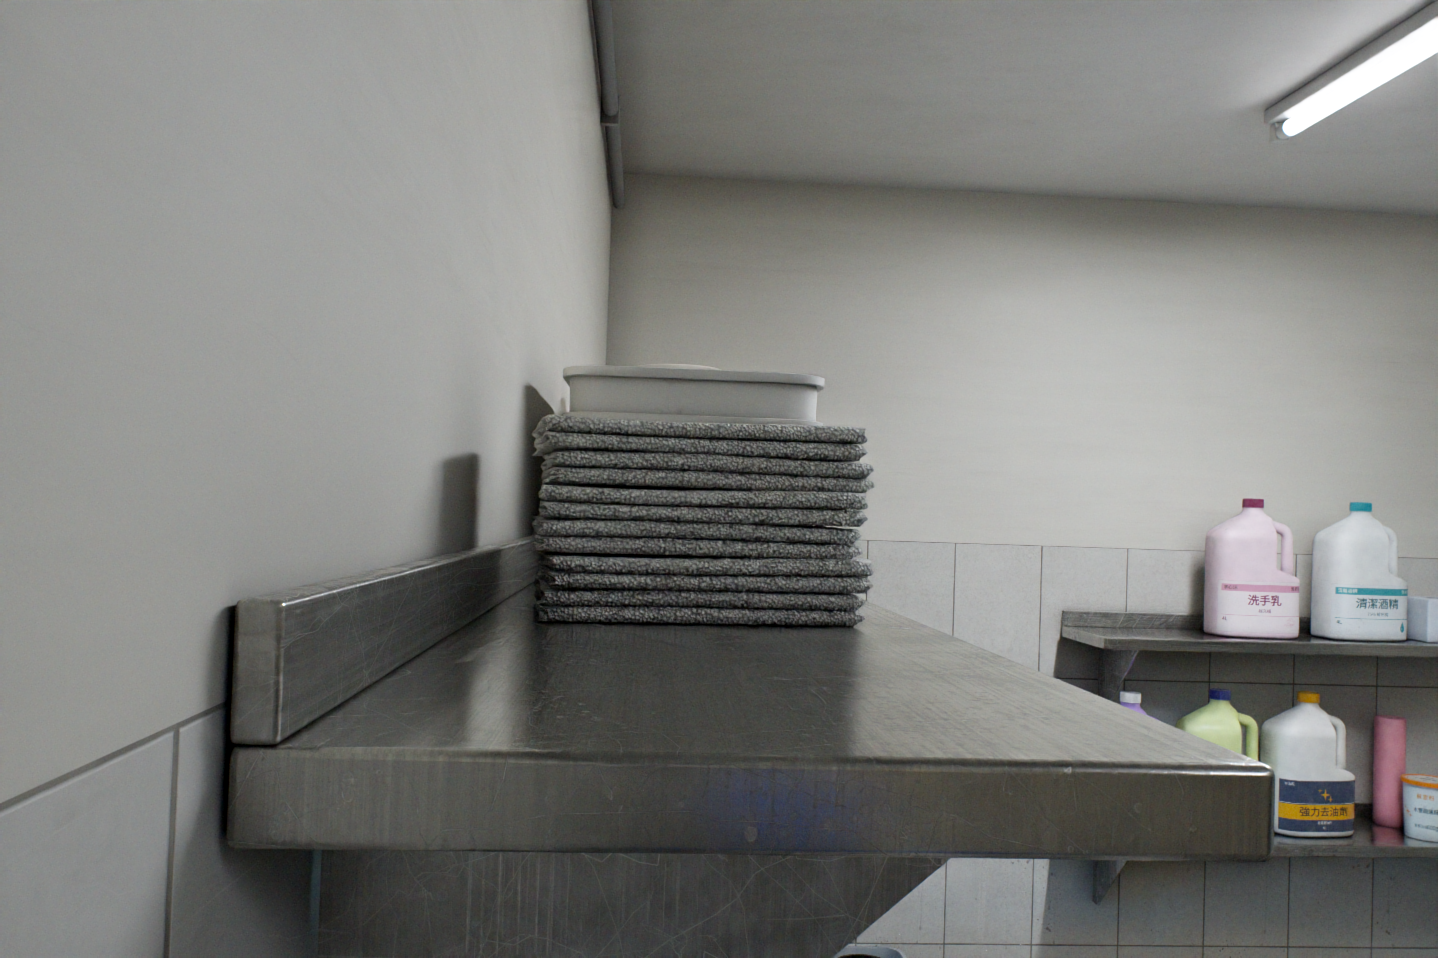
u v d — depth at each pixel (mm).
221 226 264
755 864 369
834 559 620
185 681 252
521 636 524
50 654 194
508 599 729
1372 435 2669
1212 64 1855
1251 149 2262
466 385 623
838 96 2052
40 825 193
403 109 447
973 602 2596
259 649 274
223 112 263
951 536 2596
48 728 194
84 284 201
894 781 284
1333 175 2409
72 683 202
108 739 217
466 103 591
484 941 363
